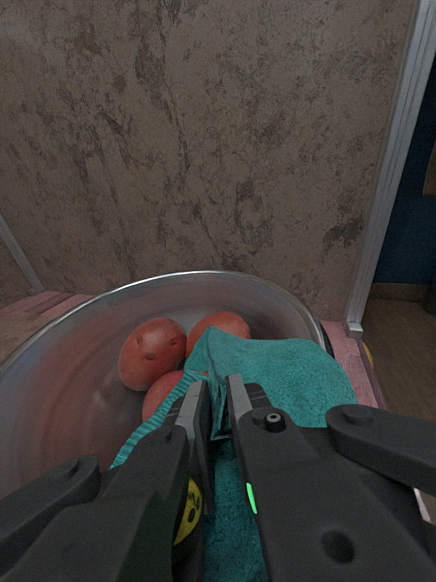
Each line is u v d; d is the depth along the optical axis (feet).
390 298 5.202
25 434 0.480
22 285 1.932
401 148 0.674
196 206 1.083
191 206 1.093
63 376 0.662
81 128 1.099
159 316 0.970
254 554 0.185
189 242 1.204
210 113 0.865
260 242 1.055
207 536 0.183
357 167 0.783
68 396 0.645
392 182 0.722
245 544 0.185
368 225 0.808
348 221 0.877
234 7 0.696
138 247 1.360
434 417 2.767
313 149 0.803
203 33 0.754
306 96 0.739
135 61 0.869
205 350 0.425
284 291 0.676
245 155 0.893
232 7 0.698
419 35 0.559
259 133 0.839
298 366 0.371
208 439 0.207
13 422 0.469
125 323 0.897
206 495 0.166
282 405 0.321
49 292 2.005
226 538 0.183
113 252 1.465
